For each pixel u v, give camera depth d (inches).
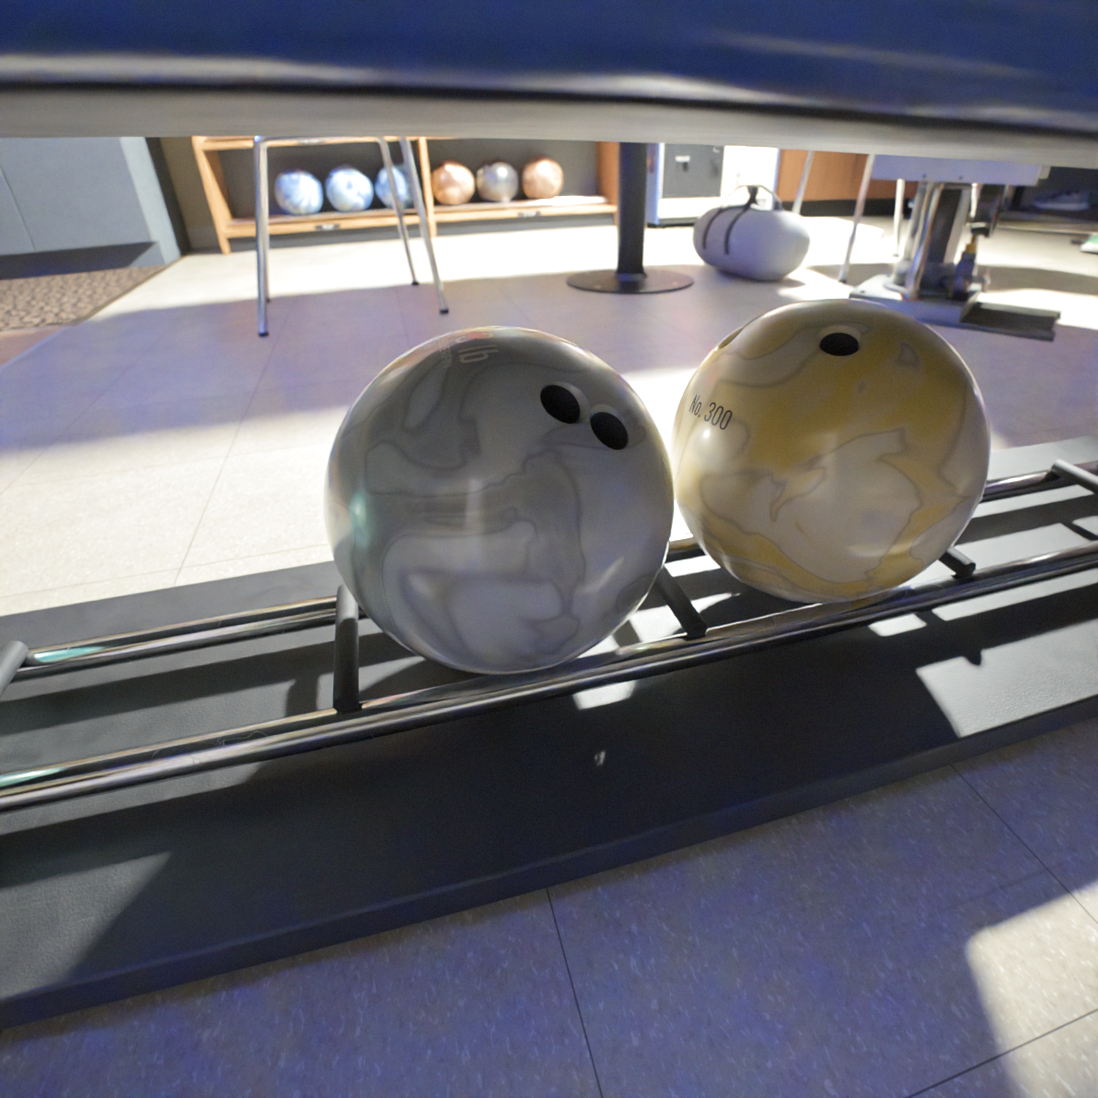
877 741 15.46
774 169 119.82
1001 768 17.48
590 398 12.72
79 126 8.98
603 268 85.61
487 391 12.10
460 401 12.02
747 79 4.59
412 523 11.90
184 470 35.20
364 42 3.79
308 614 18.37
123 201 95.18
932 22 4.32
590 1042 12.33
